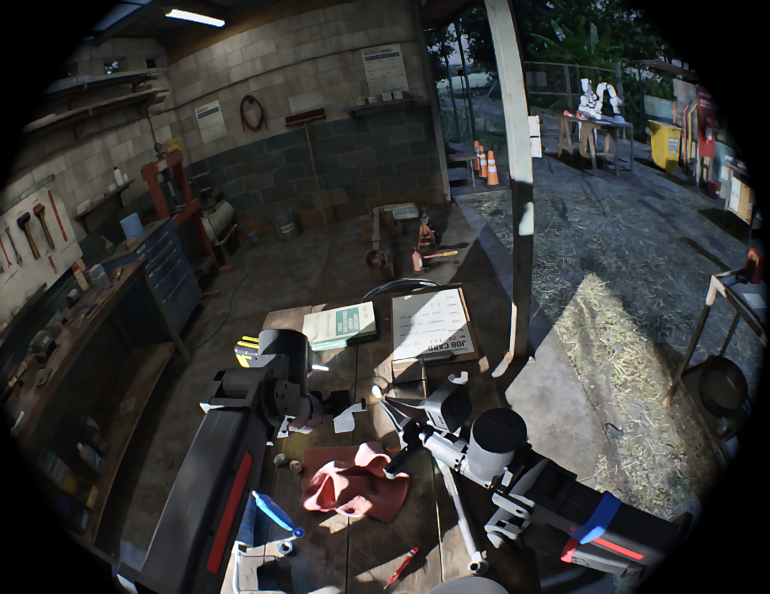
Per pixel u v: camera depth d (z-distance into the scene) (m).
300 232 4.218
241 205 4.173
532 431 1.566
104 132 2.196
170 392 2.261
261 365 0.393
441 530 0.550
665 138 3.944
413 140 3.767
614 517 0.277
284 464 0.735
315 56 3.176
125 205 2.602
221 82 3.279
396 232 3.571
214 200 3.794
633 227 2.984
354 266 3.258
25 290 1.379
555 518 0.317
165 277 2.510
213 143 3.701
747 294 0.827
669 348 1.687
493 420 0.366
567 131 4.740
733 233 2.499
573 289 2.399
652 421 1.355
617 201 3.552
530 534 0.391
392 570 0.496
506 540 0.416
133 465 1.705
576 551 0.328
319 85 3.393
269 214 4.254
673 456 1.136
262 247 4.087
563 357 1.903
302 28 2.987
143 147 2.830
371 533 0.569
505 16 0.999
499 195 4.129
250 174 3.955
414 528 0.565
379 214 3.488
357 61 3.243
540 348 2.009
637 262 2.492
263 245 4.132
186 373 2.416
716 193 3.209
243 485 0.261
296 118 3.601
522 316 1.810
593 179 4.257
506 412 0.371
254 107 3.497
